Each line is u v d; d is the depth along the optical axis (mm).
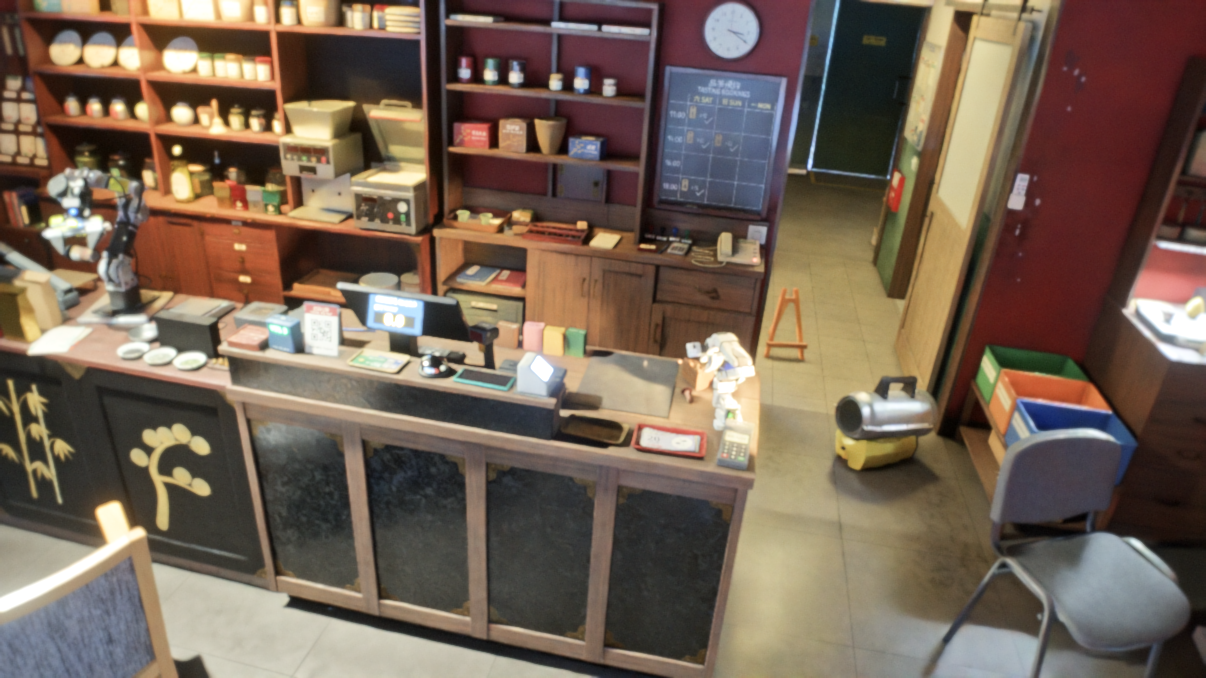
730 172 3579
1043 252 3461
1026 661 2606
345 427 2191
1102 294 3486
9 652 1485
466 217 3684
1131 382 3156
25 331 2404
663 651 2346
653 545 2172
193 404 2354
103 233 2392
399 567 2415
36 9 3728
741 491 2018
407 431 2155
